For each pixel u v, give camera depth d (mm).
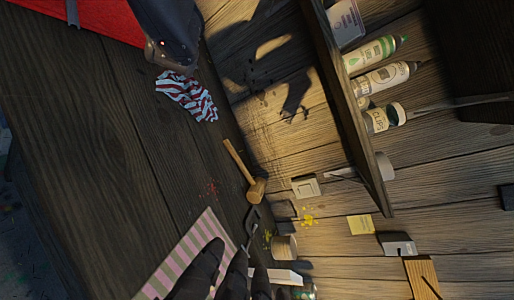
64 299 611
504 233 492
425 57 487
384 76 407
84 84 283
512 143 454
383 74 408
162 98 432
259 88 723
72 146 244
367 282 712
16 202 585
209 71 703
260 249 619
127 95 349
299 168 728
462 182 512
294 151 719
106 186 268
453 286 580
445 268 579
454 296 585
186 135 469
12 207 573
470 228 527
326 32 383
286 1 602
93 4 333
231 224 519
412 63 392
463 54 402
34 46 235
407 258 612
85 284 212
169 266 313
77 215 226
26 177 536
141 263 276
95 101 291
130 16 412
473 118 437
